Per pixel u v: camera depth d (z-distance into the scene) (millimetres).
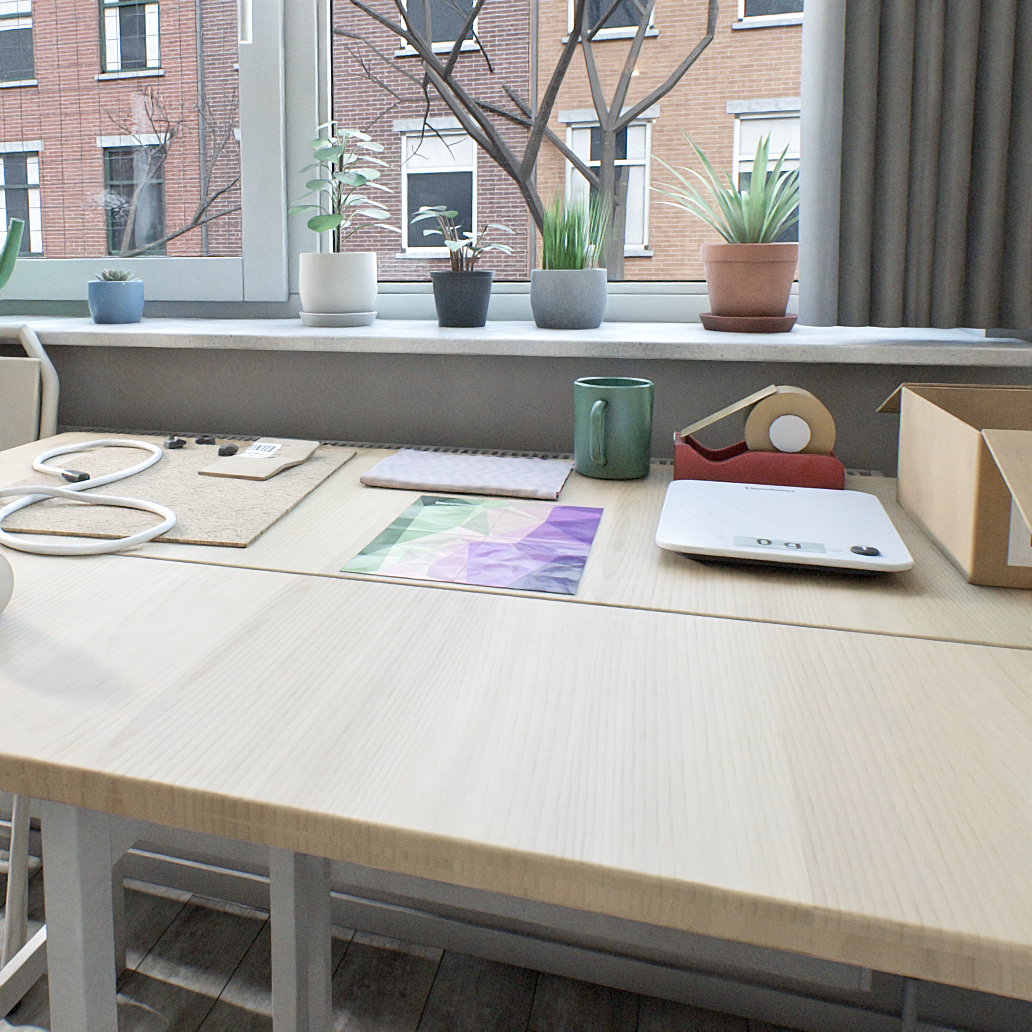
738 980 1268
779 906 357
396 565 737
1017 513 669
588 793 428
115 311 1470
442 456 1109
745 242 1217
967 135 1009
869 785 432
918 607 642
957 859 379
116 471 1056
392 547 782
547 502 919
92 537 823
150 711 510
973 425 880
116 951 1339
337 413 1370
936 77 1016
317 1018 855
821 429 947
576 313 1273
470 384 1303
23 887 1296
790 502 839
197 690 534
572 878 381
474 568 728
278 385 1395
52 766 459
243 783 440
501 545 784
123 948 1356
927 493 798
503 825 406
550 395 1270
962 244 1030
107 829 524
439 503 917
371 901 1431
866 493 866
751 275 1188
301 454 1099
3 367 1352
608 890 377
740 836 396
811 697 516
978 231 1016
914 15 1021
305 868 807
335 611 647
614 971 1316
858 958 350
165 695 528
